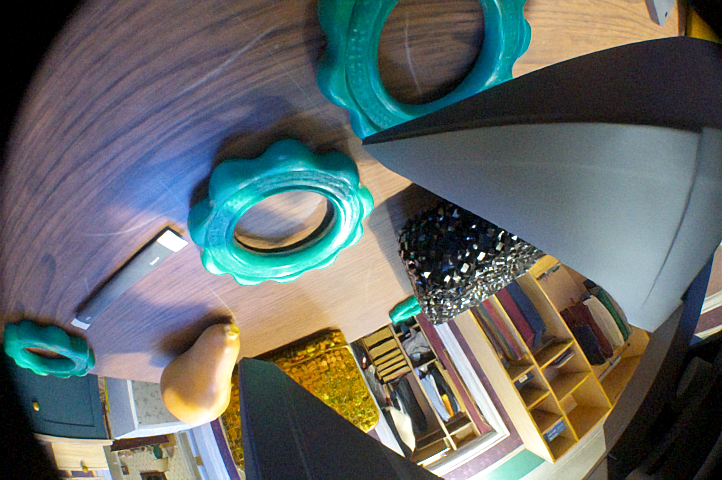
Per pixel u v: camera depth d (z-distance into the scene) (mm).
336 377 263
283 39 56
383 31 66
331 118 88
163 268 101
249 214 106
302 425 55
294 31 55
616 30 88
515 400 1813
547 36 86
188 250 102
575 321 2191
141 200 70
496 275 182
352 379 262
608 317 1933
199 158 73
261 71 61
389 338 4179
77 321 78
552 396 1701
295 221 126
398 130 52
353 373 267
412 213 174
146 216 76
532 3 68
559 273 2737
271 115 75
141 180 64
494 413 2141
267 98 70
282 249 139
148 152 59
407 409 3447
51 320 67
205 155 73
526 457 1890
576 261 55
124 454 1785
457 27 73
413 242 136
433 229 142
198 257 109
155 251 85
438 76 90
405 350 3615
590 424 1545
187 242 98
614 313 1934
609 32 89
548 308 2102
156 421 719
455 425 3289
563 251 55
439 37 75
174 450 2024
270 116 75
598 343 1927
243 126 73
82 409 478
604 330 2028
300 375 262
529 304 2108
